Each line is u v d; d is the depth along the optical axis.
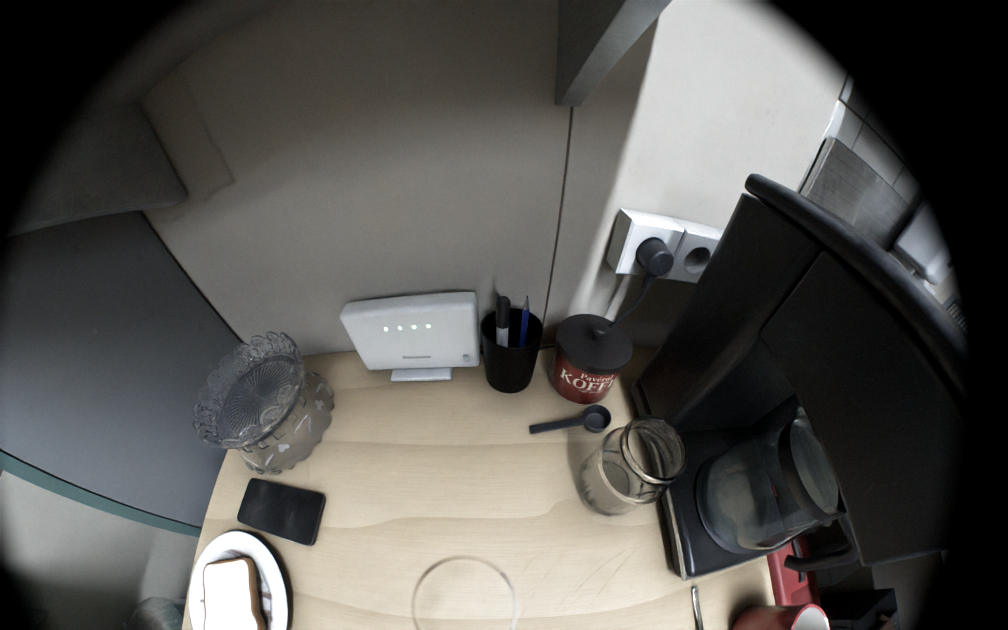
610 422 0.333
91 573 0.266
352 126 0.183
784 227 0.100
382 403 0.402
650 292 0.349
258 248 0.288
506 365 0.340
